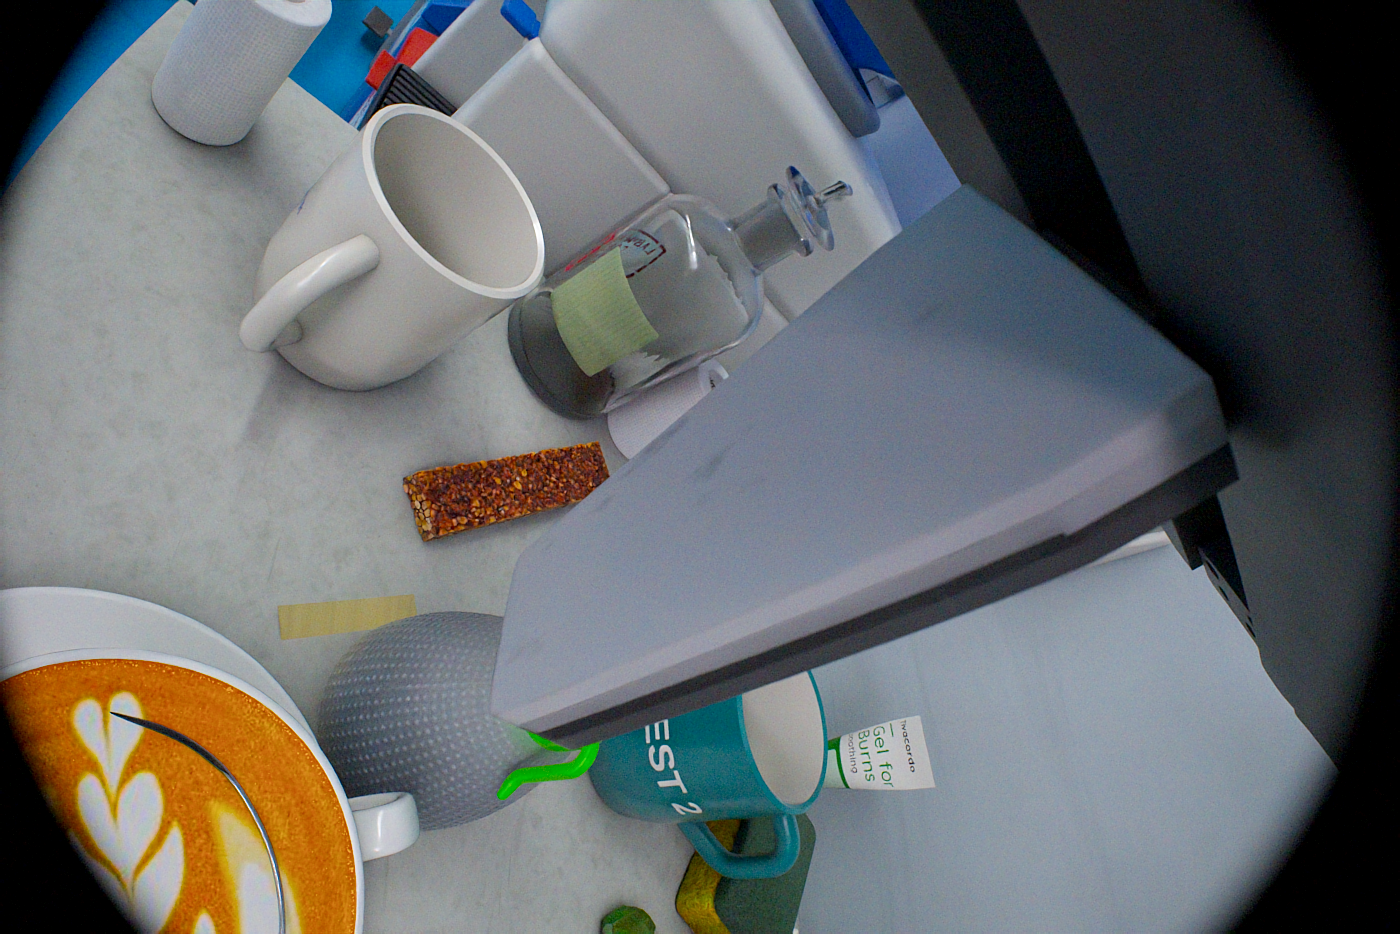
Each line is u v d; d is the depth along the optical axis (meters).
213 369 0.217
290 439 0.234
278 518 0.220
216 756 0.115
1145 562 0.357
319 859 0.123
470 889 0.225
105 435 0.180
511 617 0.065
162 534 0.186
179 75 0.212
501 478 0.302
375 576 0.243
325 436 0.246
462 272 0.277
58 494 0.163
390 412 0.276
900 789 0.353
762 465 0.051
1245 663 0.303
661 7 0.306
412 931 0.201
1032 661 0.374
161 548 0.184
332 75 1.326
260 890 0.111
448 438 0.298
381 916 0.195
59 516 0.162
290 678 0.203
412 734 0.178
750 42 0.325
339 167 0.199
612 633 0.052
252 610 0.201
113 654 0.106
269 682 0.177
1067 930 0.300
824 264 0.453
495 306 0.227
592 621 0.054
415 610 0.252
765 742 0.316
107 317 0.190
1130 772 0.317
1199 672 0.316
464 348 0.327
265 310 0.182
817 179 0.394
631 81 0.339
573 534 0.066
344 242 0.190
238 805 0.115
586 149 0.373
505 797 0.167
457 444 0.301
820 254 0.445
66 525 0.163
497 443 0.322
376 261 0.198
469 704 0.177
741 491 0.051
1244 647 0.306
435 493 0.267
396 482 0.266
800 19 0.377
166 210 0.218
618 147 0.373
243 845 0.112
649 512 0.058
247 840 0.113
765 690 0.322
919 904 0.351
